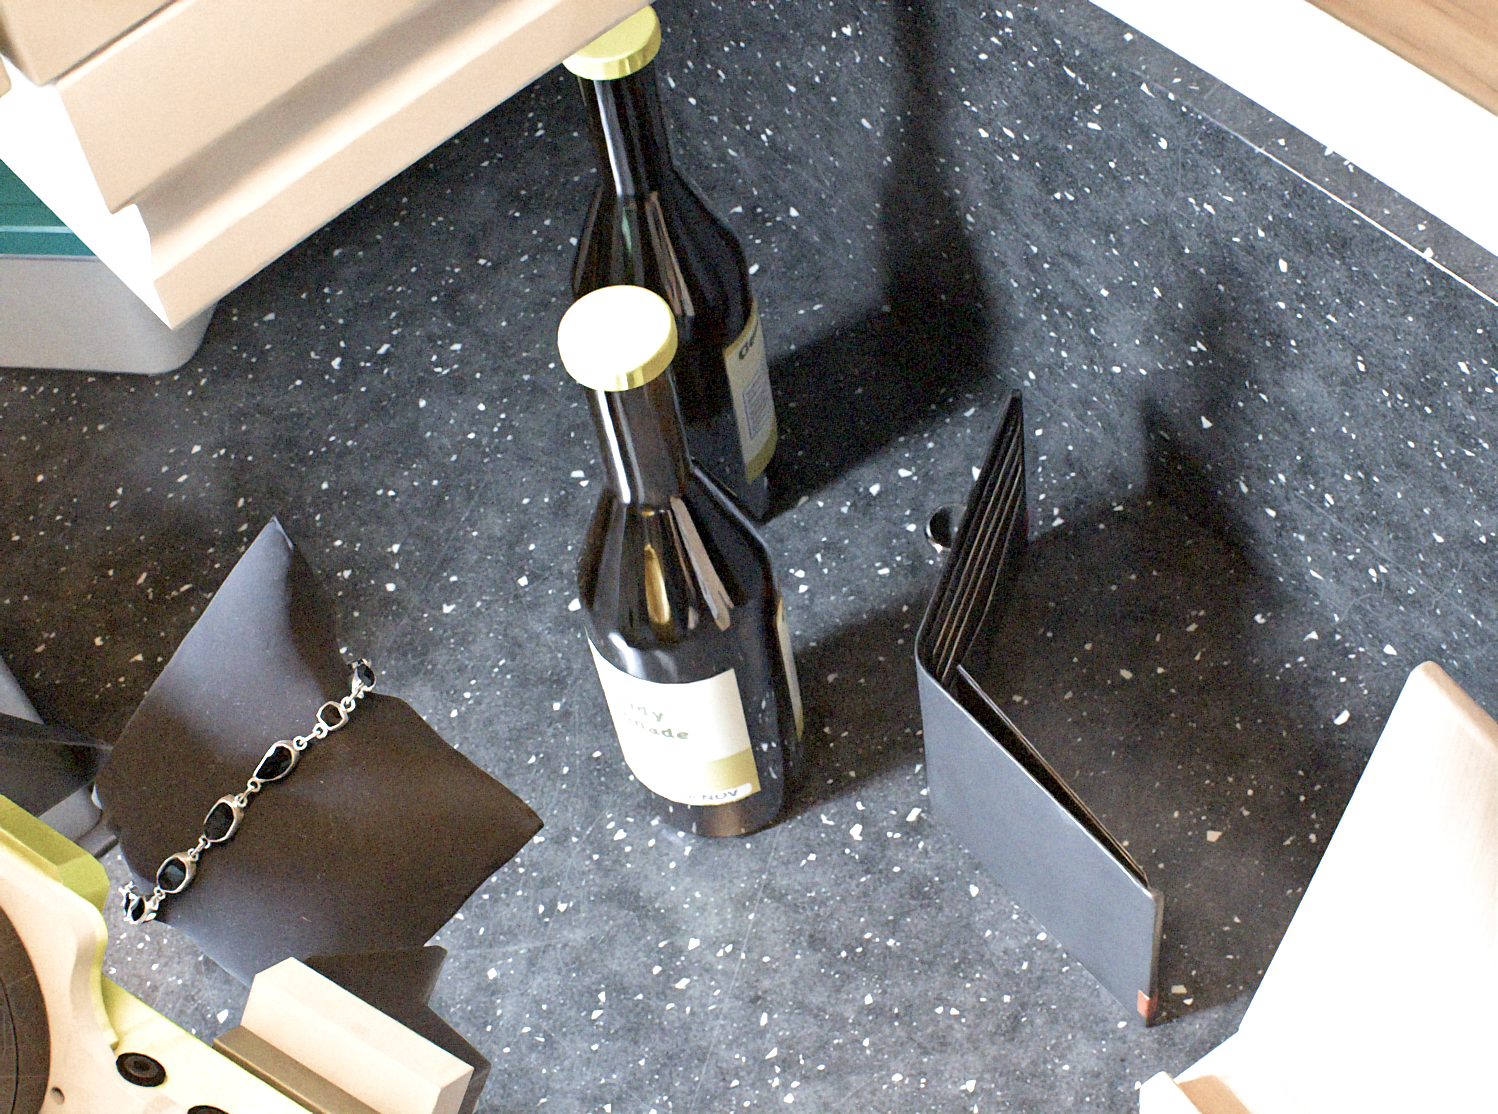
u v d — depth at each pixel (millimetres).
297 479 890
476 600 849
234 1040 370
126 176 275
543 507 870
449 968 763
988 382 884
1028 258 810
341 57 289
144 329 899
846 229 903
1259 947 739
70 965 346
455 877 427
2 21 251
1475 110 605
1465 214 636
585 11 318
